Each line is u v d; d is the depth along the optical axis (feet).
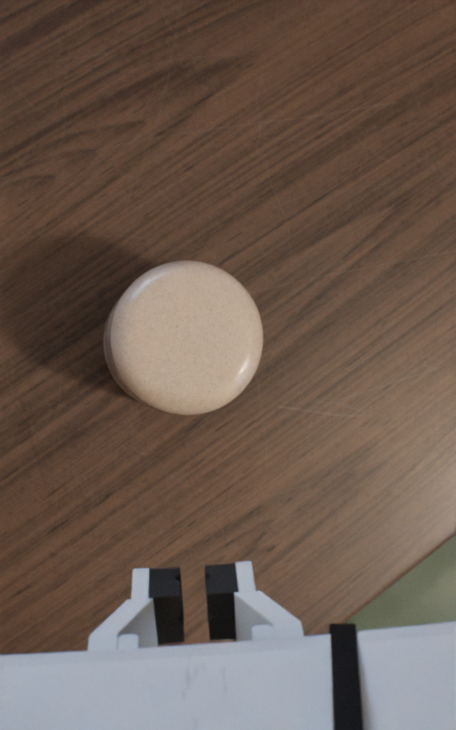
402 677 0.649
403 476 1.768
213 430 1.690
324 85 1.745
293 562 1.719
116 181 1.658
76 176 1.643
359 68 1.761
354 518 1.745
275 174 1.722
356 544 1.746
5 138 1.617
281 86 1.727
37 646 1.616
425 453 1.778
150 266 1.669
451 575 2.809
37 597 1.618
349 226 1.751
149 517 1.663
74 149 1.643
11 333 1.615
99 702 0.637
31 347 1.622
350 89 1.756
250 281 1.709
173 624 0.817
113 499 1.649
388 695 0.632
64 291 1.636
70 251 1.639
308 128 1.737
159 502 1.667
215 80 1.700
